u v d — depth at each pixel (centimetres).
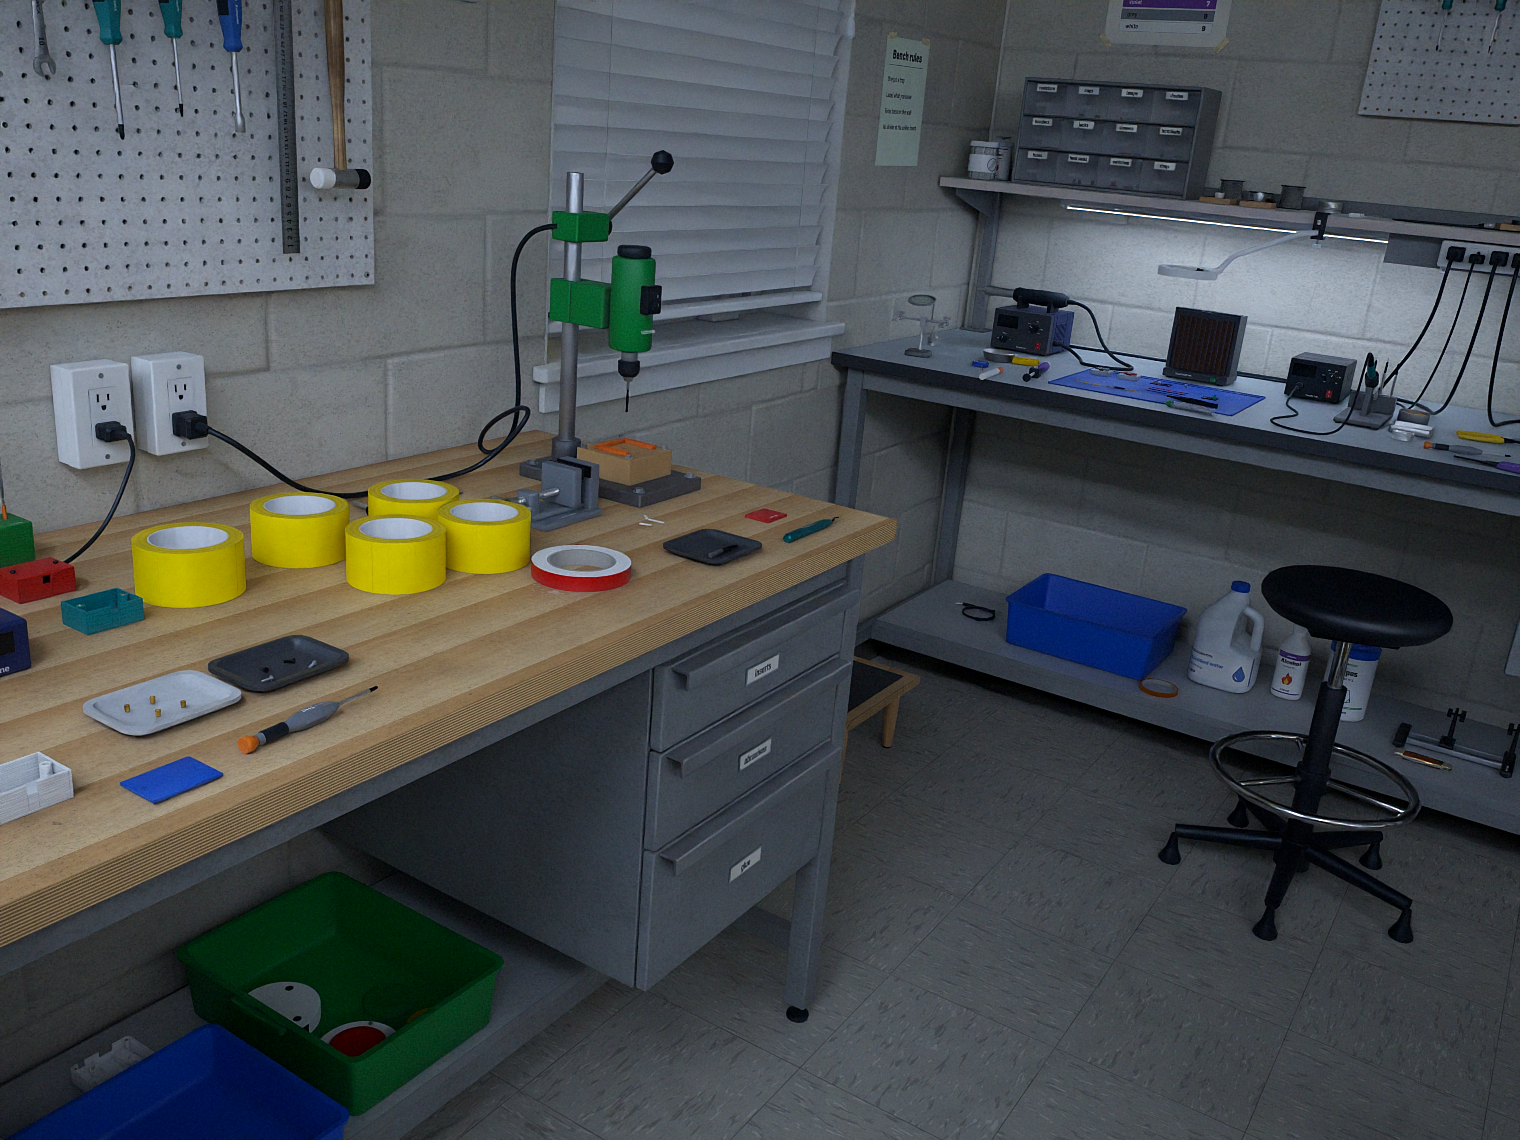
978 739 320.8
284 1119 159.9
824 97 281.9
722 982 222.0
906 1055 208.1
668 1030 209.2
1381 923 256.4
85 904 90.8
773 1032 210.8
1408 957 245.9
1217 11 311.2
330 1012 179.6
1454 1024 227.4
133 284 154.0
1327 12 298.8
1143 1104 201.8
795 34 265.5
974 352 320.4
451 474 189.4
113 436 151.5
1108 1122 197.4
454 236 197.6
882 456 340.3
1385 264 304.1
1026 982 228.9
